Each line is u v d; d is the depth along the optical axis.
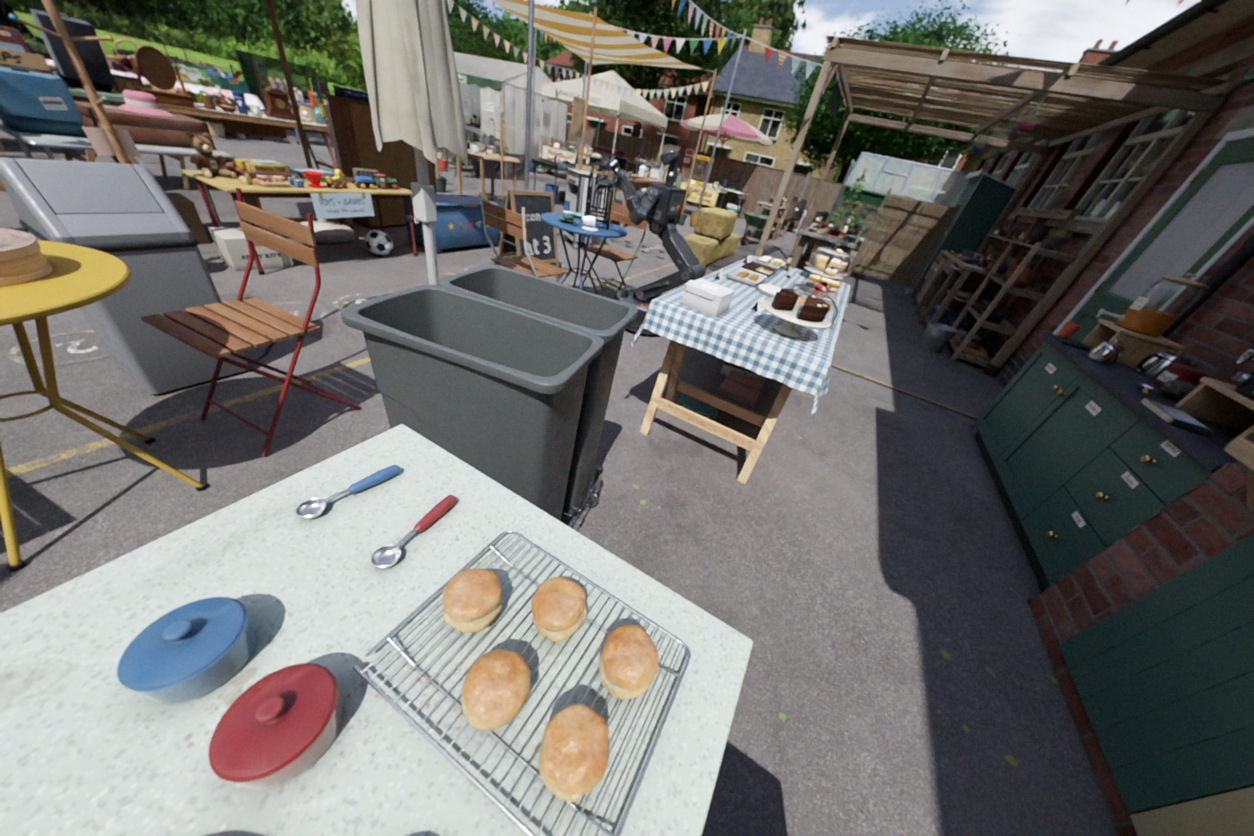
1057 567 1.646
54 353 1.769
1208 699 0.987
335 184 2.977
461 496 0.618
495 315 0.984
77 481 1.302
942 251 5.980
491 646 0.453
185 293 1.610
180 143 2.774
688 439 2.158
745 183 12.389
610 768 0.385
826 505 1.926
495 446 0.875
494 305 0.971
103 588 0.427
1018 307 4.342
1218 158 2.635
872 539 1.793
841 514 1.893
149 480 1.354
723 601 1.394
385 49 1.409
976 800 1.054
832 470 2.178
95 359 1.784
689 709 0.439
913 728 1.171
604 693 0.436
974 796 1.061
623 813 0.361
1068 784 1.128
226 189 2.453
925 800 1.033
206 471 1.425
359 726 0.375
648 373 2.703
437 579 0.504
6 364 1.661
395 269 3.383
